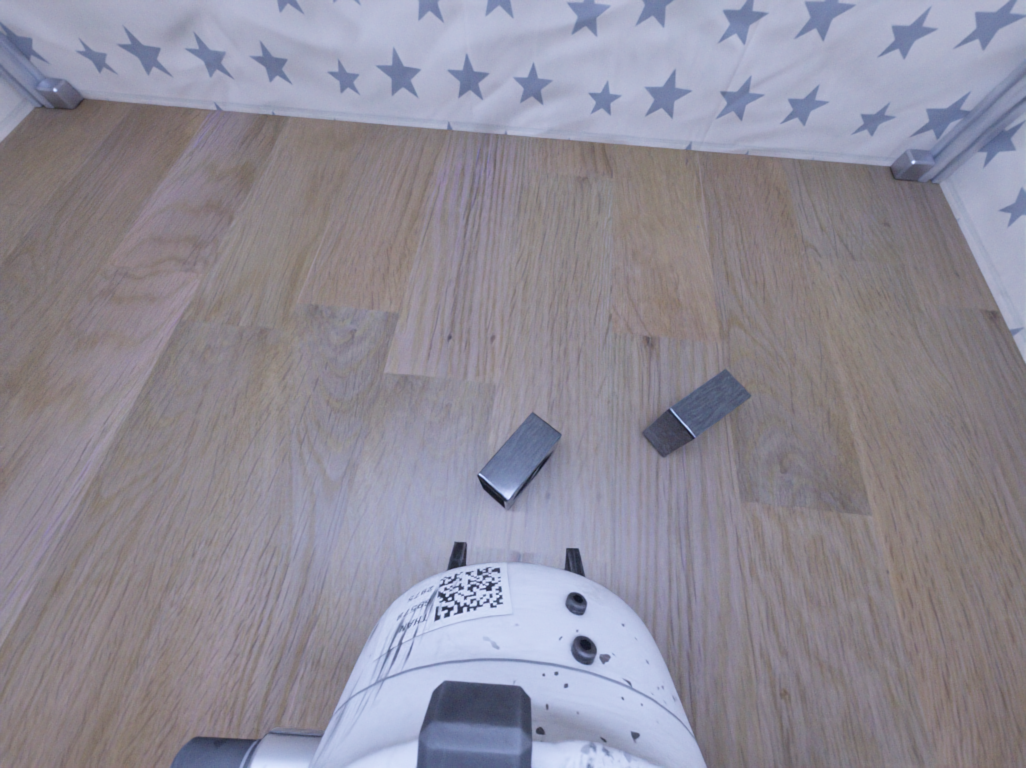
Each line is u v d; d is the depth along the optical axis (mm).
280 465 236
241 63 332
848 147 342
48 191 326
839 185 342
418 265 300
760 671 197
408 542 219
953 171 333
